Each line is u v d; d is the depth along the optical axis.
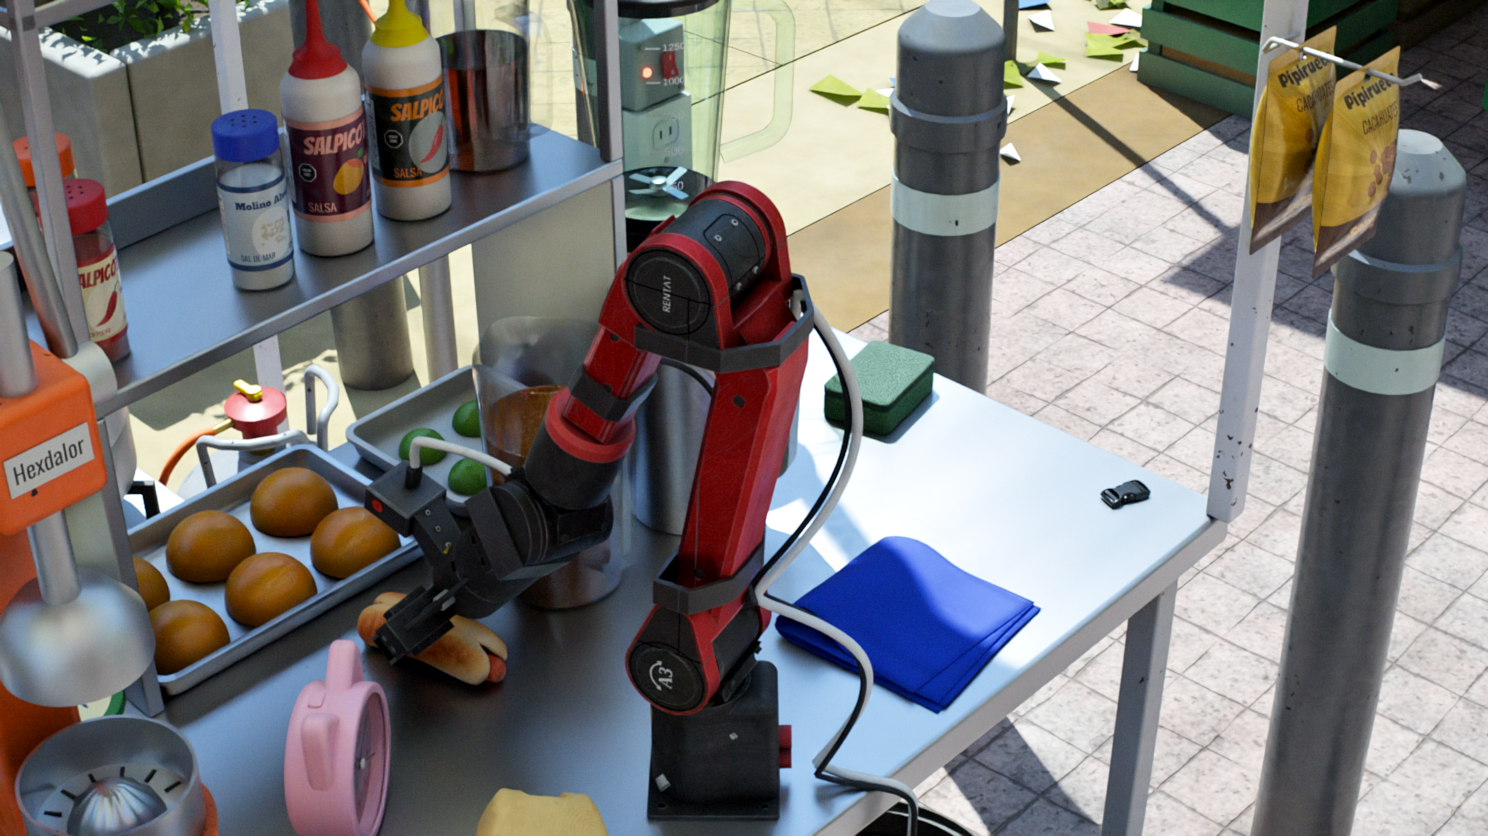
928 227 2.397
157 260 1.567
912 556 1.665
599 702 1.557
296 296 1.517
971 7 2.313
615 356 1.305
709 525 1.332
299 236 1.568
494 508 1.406
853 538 1.726
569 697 1.562
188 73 3.346
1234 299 1.637
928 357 1.899
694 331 1.237
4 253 1.005
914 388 1.874
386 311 3.346
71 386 1.040
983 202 2.390
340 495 1.775
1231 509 1.726
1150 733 1.884
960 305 2.450
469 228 1.604
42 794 1.199
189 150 3.405
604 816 1.455
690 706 1.392
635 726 1.534
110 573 1.479
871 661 1.582
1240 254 1.616
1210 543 1.751
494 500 1.406
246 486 1.768
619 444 1.359
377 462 1.805
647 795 1.473
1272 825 2.430
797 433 1.696
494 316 1.891
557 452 1.358
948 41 2.284
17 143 1.456
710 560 1.347
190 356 1.449
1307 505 2.241
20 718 1.208
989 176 2.381
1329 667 2.287
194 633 1.576
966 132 2.326
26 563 1.173
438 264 2.878
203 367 1.460
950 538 1.724
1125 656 1.845
